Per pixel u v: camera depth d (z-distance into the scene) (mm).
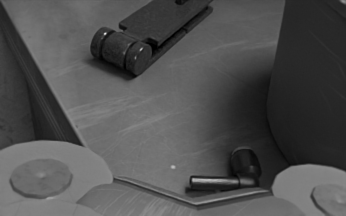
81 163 54
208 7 286
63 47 236
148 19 242
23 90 368
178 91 217
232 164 174
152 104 207
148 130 193
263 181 177
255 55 253
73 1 278
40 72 219
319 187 55
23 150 55
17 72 351
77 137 187
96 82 215
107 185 50
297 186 55
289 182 56
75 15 264
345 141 146
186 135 193
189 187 170
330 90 142
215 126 200
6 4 266
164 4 259
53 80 212
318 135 157
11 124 386
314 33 142
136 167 175
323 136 155
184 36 260
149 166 176
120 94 210
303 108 161
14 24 251
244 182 163
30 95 353
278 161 187
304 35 149
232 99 218
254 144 194
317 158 163
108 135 187
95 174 52
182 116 203
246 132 199
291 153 180
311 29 143
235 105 214
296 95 164
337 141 149
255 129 202
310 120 159
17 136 401
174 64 236
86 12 269
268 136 199
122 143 184
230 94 221
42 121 337
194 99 214
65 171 51
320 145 158
